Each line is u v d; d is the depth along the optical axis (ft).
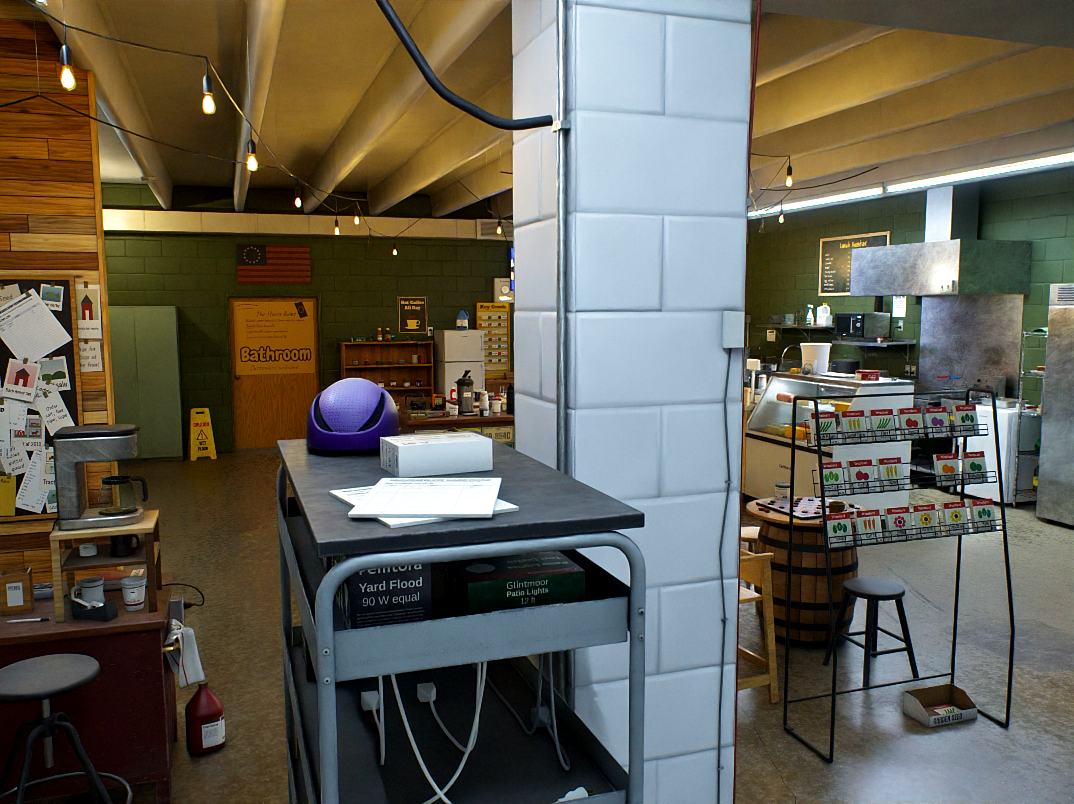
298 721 5.674
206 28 15.444
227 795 11.111
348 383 6.496
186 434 36.479
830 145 21.778
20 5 14.021
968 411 12.937
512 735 5.698
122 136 20.017
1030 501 27.432
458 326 38.268
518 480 5.414
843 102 17.181
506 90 19.223
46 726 9.385
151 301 35.503
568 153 6.014
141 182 34.558
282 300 37.378
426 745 5.573
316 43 16.350
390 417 6.468
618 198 6.069
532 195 6.734
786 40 14.293
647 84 6.047
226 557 21.642
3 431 14.519
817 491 23.880
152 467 33.792
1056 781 11.364
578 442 6.169
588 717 6.428
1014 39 8.559
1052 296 24.197
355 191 37.518
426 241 38.836
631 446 6.305
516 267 7.188
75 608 10.596
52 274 14.564
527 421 7.085
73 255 14.636
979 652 15.575
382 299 38.486
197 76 18.664
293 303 37.522
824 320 36.304
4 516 14.676
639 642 4.620
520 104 6.917
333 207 37.398
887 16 7.860
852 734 12.625
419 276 38.907
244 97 18.056
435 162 25.952
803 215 38.498
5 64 14.041
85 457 10.552
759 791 11.157
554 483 5.319
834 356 36.929
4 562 14.810
